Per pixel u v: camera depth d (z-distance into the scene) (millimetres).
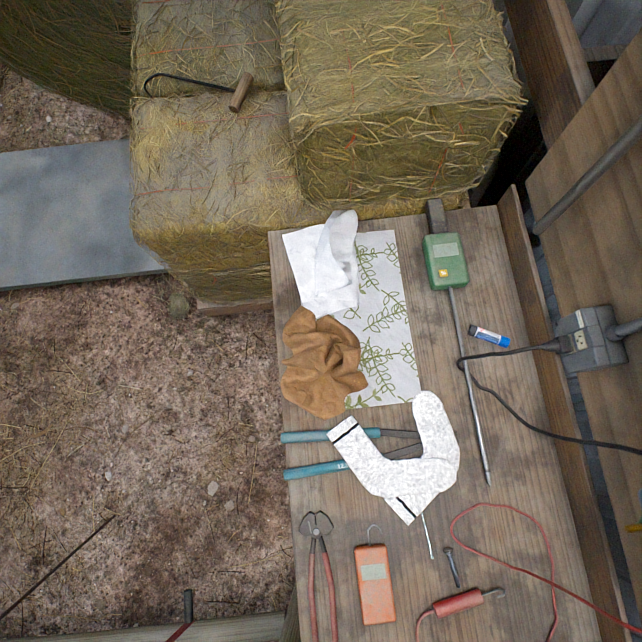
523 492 961
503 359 1041
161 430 1852
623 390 750
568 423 917
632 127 585
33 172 2125
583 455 885
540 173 936
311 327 1033
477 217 1142
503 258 1110
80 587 1700
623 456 770
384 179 1065
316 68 849
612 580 825
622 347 732
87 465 1822
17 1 1531
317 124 832
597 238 772
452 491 965
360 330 1067
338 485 974
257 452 1818
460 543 932
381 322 1071
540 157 1342
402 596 913
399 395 1023
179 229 1181
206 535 1738
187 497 1778
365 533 947
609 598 839
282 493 1773
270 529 1738
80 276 1972
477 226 1135
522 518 947
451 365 1040
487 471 949
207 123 1250
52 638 1425
